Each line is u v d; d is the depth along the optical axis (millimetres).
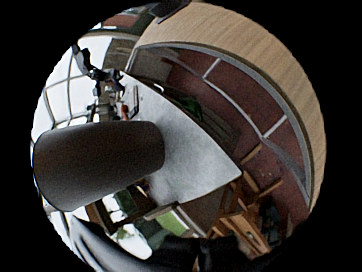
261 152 611
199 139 141
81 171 63
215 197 769
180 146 176
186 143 163
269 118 471
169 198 277
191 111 726
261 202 601
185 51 794
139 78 890
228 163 113
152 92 202
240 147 784
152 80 1045
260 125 568
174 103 172
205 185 153
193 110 718
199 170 156
